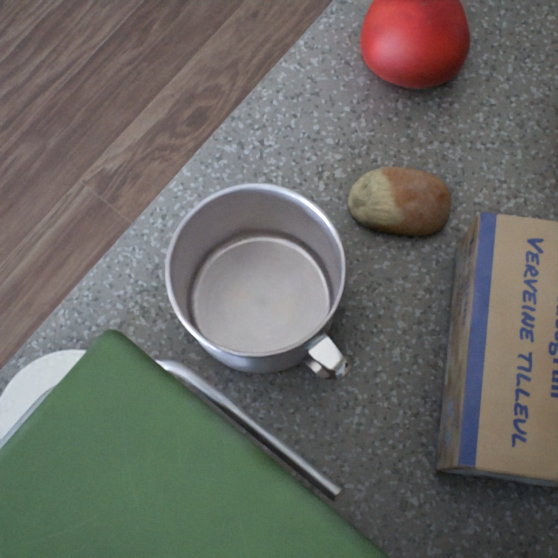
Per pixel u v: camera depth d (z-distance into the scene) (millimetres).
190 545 264
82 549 264
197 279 507
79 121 1507
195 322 501
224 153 527
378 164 524
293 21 1546
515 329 427
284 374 494
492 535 472
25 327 1422
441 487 478
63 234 1459
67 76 1528
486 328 427
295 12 1551
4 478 270
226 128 531
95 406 274
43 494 268
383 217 497
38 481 269
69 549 264
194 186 522
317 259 507
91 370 277
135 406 274
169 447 271
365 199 504
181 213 518
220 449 271
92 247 1453
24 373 459
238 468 269
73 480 269
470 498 476
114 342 280
